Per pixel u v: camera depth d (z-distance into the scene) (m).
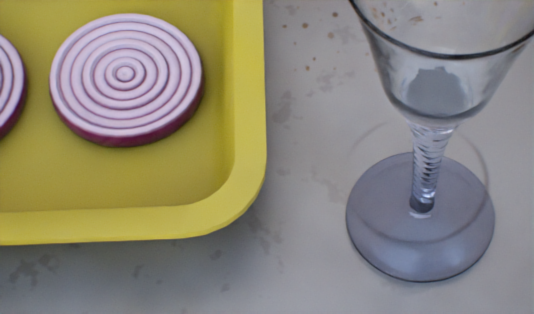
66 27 0.627
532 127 0.590
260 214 0.572
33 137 0.594
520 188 0.574
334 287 0.552
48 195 0.578
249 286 0.554
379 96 0.602
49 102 0.604
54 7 0.633
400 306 0.546
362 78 0.608
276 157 0.587
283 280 0.555
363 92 0.604
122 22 0.613
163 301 0.552
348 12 0.628
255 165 0.544
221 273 0.558
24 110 0.602
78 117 0.586
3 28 0.628
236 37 0.580
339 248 0.562
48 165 0.586
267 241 0.565
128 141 0.582
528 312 0.542
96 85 0.595
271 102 0.603
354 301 0.548
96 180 0.581
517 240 0.560
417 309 0.545
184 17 0.627
